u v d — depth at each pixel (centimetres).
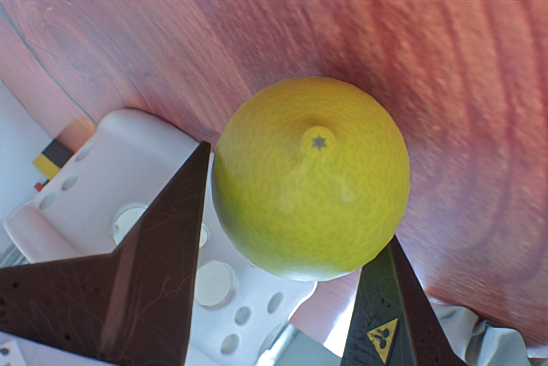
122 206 22.5
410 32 9.5
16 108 61.5
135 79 22.8
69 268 7.1
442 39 9.0
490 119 9.9
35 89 44.6
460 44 8.8
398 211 10.1
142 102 25.0
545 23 7.1
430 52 9.6
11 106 60.6
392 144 9.6
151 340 7.2
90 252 21.4
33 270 6.7
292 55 12.9
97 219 22.2
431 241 16.5
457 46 8.9
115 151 24.3
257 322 24.9
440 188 13.5
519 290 15.0
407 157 10.3
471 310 19.0
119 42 20.2
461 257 15.9
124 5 16.9
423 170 13.3
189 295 8.1
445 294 19.5
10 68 45.1
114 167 23.7
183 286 8.2
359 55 11.2
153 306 7.6
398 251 12.9
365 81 11.8
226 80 16.7
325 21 10.9
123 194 22.7
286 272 10.8
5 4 27.3
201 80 18.1
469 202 13.0
